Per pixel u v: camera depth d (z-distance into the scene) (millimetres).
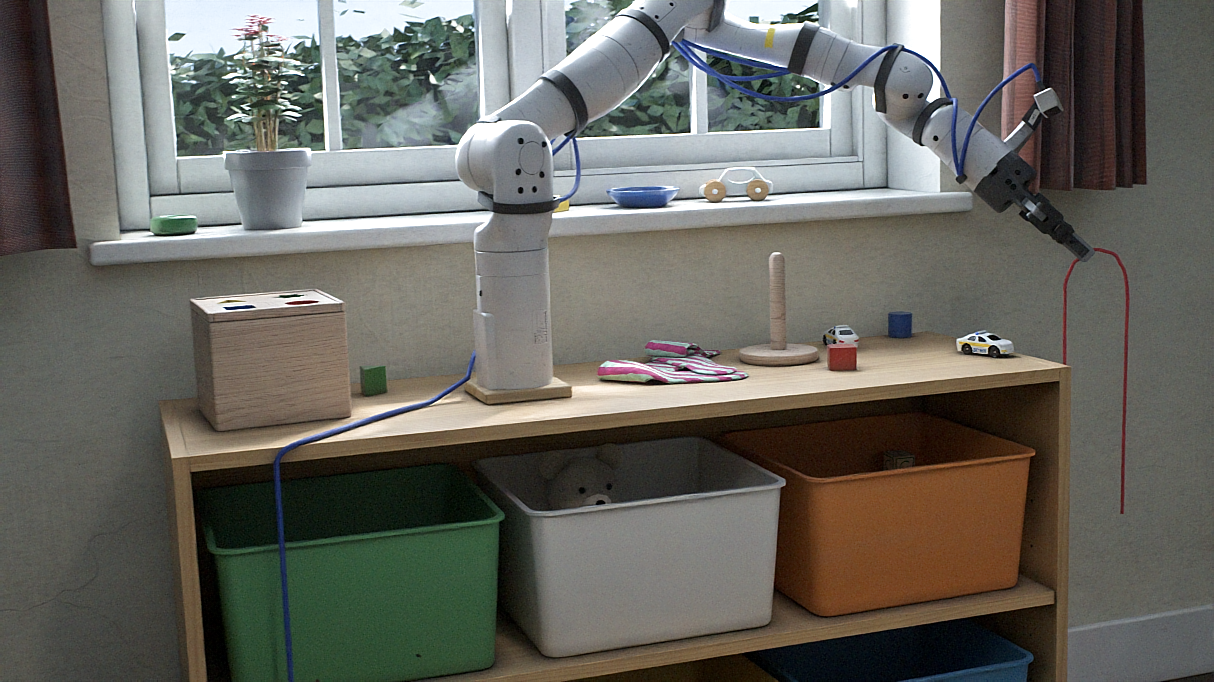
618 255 2174
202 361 1825
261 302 1840
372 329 2074
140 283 1969
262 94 2020
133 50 2078
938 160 2324
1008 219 2372
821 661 2291
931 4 2307
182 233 1998
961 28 2300
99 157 1932
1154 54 2417
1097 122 2241
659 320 2207
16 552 1965
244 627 1715
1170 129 2446
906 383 1917
